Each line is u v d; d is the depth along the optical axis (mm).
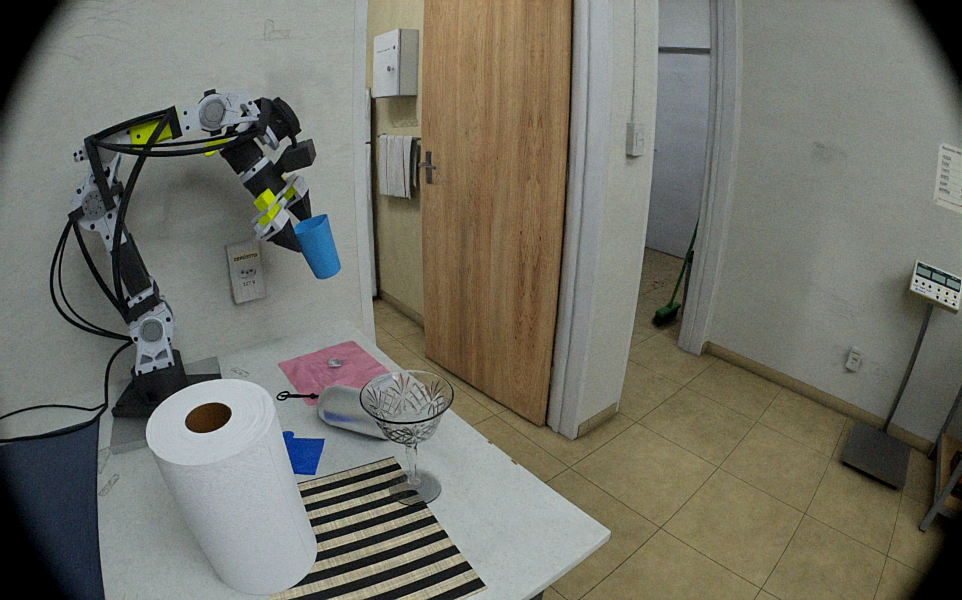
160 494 491
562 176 1572
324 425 689
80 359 653
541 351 1836
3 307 505
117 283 500
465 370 2257
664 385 2262
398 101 2527
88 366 668
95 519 404
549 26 1400
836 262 1839
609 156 1465
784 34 1710
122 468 516
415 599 412
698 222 2371
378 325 2849
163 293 754
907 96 1287
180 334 799
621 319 1816
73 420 584
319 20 775
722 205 2221
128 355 728
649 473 1668
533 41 1468
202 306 818
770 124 1953
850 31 1411
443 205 2070
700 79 3659
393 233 2902
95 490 450
